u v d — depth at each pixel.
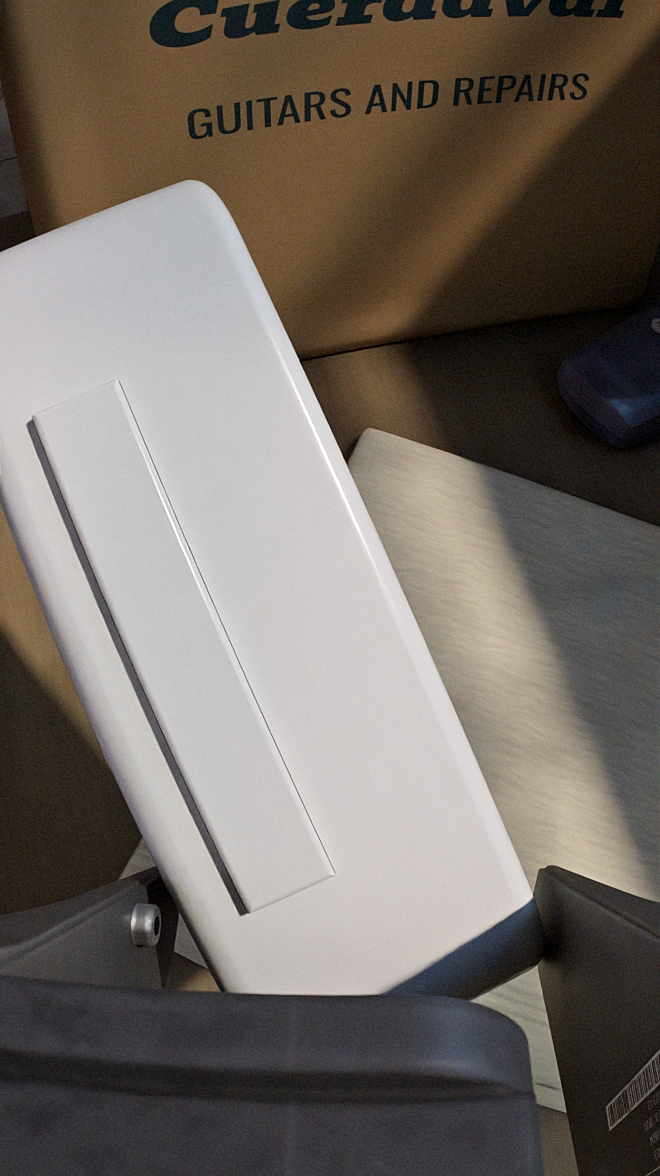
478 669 0.297
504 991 0.248
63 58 0.229
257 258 0.318
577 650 0.301
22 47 0.220
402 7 0.243
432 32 0.253
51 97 0.238
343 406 0.357
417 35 0.253
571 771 0.280
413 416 0.355
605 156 0.313
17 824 0.274
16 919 0.097
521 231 0.338
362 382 0.364
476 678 0.296
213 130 0.267
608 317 0.387
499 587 0.313
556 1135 0.229
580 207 0.333
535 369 0.369
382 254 0.332
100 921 0.107
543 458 0.346
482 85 0.275
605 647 0.302
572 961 0.121
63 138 0.252
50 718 0.292
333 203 0.305
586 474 0.343
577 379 0.342
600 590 0.312
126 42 0.231
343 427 0.352
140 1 0.220
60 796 0.279
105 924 0.109
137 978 0.122
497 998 0.247
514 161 0.307
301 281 0.333
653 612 0.308
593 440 0.351
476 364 0.370
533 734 0.286
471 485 0.332
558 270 0.361
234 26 0.236
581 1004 0.115
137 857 0.268
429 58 0.262
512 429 0.353
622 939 0.100
